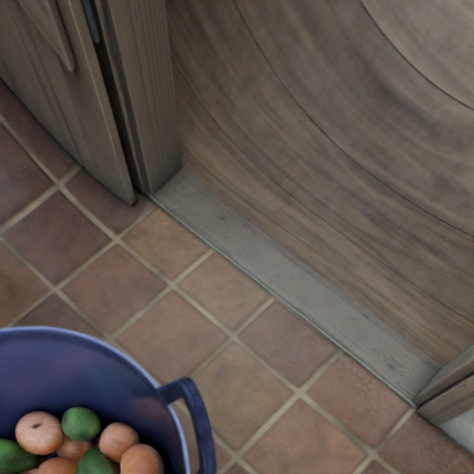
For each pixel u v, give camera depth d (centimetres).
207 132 87.7
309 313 75.6
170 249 80.7
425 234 80.3
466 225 80.2
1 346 42.8
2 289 78.6
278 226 81.8
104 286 78.5
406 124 85.8
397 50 88.6
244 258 79.2
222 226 81.5
